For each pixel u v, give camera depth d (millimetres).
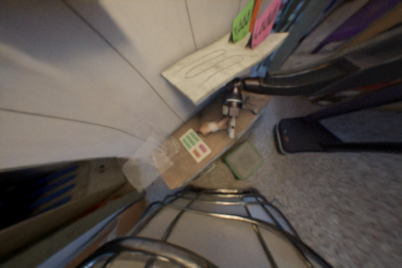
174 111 533
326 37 1008
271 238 378
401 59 245
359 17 957
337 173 961
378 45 261
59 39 186
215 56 279
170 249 277
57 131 255
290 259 347
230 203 611
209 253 300
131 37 207
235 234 357
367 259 825
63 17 180
